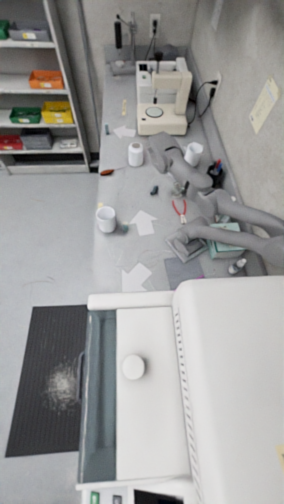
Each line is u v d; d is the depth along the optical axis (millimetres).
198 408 325
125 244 893
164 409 395
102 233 914
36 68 1612
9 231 1939
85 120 1990
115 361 559
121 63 1502
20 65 1592
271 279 418
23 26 1369
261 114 749
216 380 333
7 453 1248
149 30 1458
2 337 1532
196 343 361
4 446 1265
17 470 1220
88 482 351
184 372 381
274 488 280
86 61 1534
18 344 1515
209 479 290
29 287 1706
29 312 1618
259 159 770
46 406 1352
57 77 1618
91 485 347
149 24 1434
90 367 683
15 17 1368
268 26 704
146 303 486
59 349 1503
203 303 388
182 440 376
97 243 891
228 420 311
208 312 381
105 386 533
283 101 645
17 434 1287
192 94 1438
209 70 1206
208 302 390
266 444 300
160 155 660
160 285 816
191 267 853
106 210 873
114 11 1373
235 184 933
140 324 464
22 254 1837
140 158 1068
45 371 1440
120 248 883
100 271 835
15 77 1615
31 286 1711
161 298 491
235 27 913
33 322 1581
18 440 1275
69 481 1206
